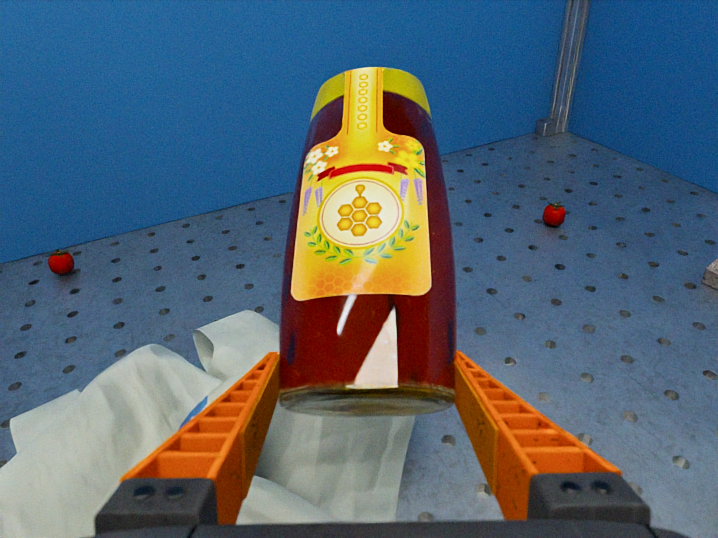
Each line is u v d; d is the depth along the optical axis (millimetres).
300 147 789
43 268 675
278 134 763
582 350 494
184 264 663
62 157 655
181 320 568
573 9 844
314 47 718
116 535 92
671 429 414
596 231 672
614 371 470
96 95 635
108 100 643
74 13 582
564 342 505
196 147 721
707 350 484
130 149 685
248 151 757
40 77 600
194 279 633
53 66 600
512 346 504
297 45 707
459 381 187
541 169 840
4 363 526
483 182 812
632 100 824
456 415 439
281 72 717
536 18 848
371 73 264
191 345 533
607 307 544
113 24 604
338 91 262
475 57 837
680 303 543
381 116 246
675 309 535
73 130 644
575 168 836
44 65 596
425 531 91
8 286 645
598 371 471
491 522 94
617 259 617
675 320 521
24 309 602
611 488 108
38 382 500
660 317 527
